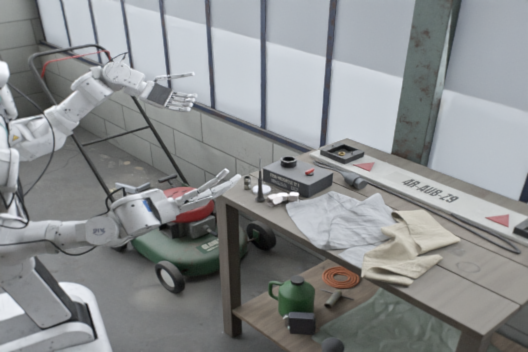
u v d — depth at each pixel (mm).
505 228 1624
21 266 1503
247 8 2387
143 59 3149
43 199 3175
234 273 2055
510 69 1696
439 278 1446
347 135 2289
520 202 1775
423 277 1449
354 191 1836
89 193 3235
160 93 1826
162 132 3254
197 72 2838
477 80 1787
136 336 2252
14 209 1440
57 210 3074
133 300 2439
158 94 1821
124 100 3416
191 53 2806
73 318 1752
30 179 3377
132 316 2352
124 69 1757
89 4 3298
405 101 1961
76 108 1747
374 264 1488
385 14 1922
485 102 1799
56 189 3273
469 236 1611
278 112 2530
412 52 1858
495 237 1607
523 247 1565
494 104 1780
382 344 1993
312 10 2141
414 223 1630
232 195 1807
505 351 1972
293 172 1831
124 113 3488
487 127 1831
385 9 1914
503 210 1709
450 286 1418
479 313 1333
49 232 1335
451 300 1372
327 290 2253
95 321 1842
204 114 2872
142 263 2666
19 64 3974
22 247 1338
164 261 2443
